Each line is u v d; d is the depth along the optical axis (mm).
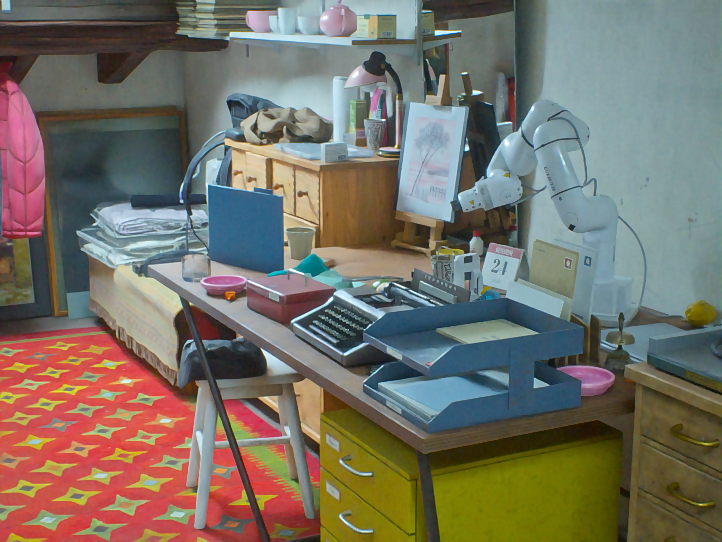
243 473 3279
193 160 4674
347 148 3787
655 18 2891
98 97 5811
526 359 2179
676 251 2908
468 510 2346
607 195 3121
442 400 2219
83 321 5682
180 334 4519
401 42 3860
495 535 2390
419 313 2366
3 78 5047
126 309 4986
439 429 2127
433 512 2208
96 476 3814
